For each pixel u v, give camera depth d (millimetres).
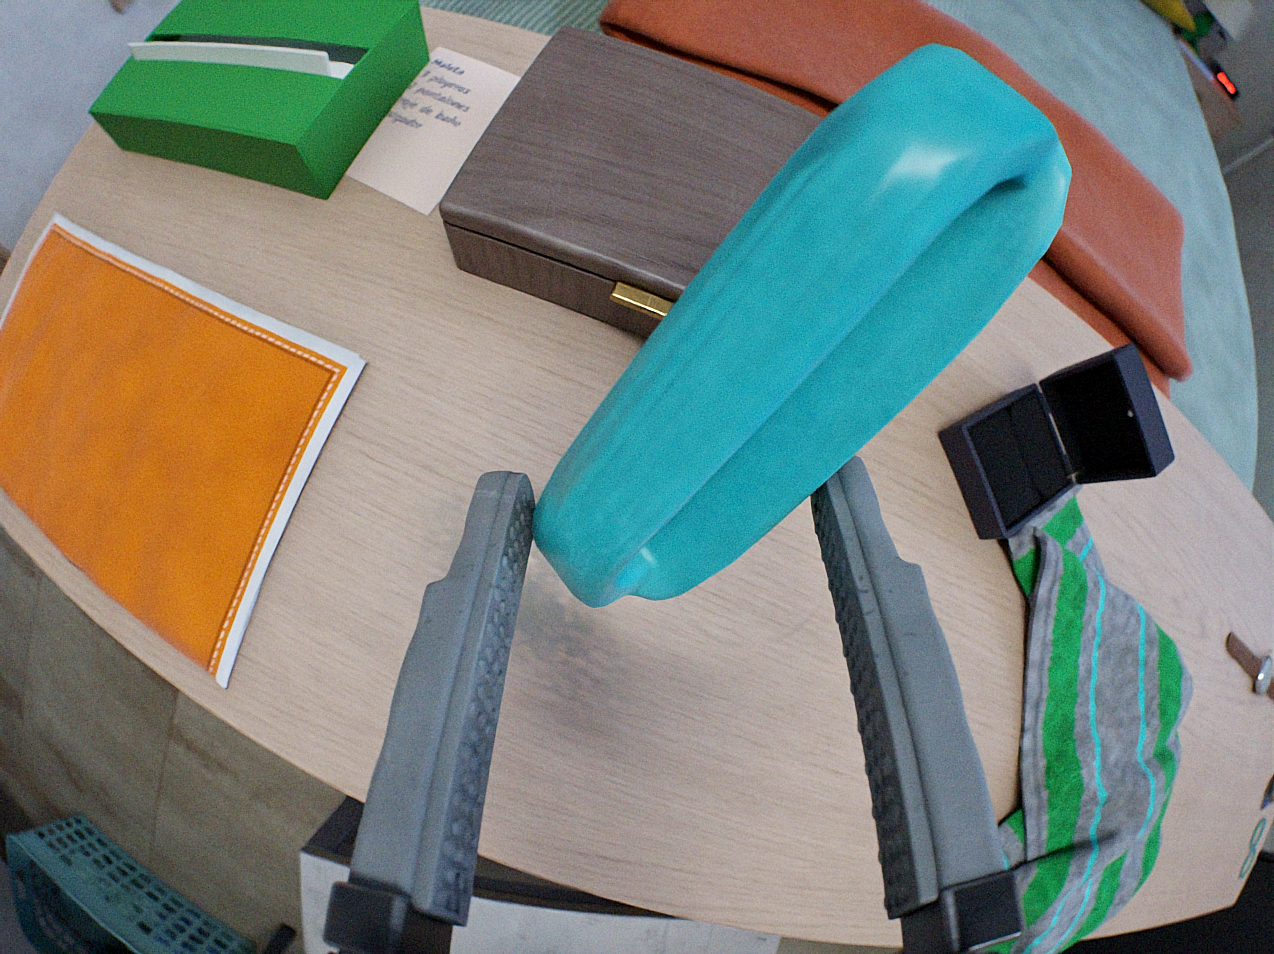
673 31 460
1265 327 1159
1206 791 289
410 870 69
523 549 135
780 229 79
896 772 77
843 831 250
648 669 249
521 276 245
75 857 681
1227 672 303
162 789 822
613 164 217
